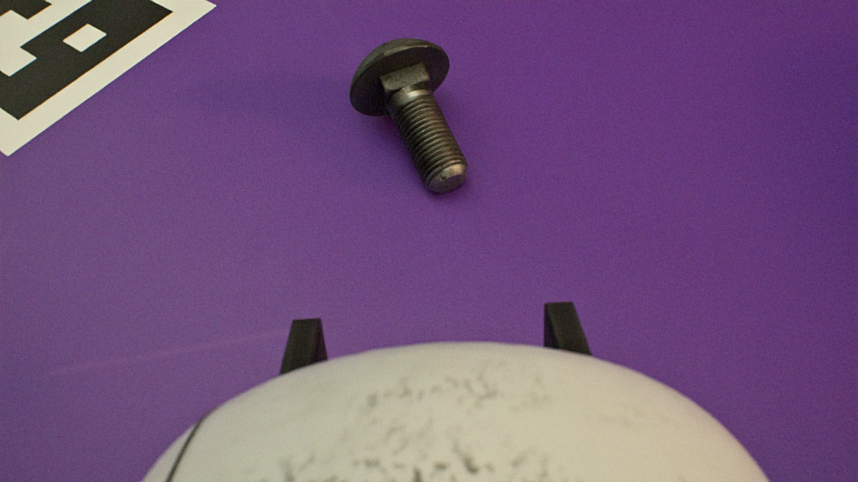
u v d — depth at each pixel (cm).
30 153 22.8
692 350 17.2
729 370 16.8
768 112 21.6
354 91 20.7
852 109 21.4
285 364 9.9
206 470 6.7
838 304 17.6
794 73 22.5
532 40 24.3
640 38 24.0
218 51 25.2
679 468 6.4
